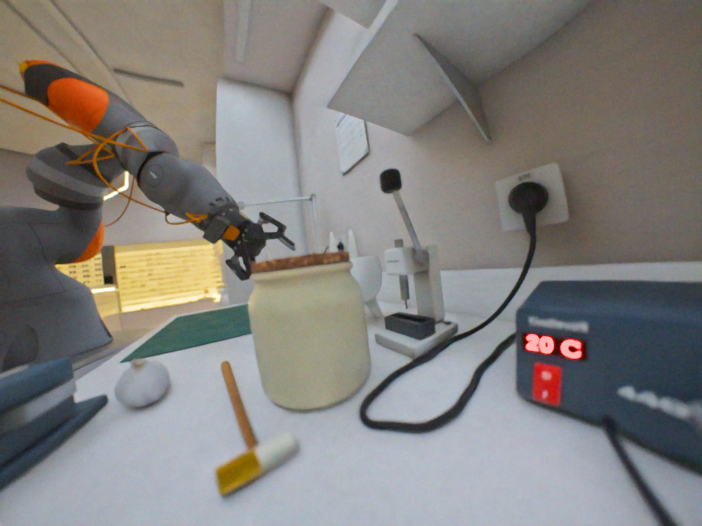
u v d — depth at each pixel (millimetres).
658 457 72
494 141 255
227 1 510
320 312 143
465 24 165
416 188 389
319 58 670
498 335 222
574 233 194
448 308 343
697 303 76
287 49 727
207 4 1461
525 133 220
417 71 228
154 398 150
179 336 367
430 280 256
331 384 143
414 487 79
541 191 180
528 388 111
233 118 822
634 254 154
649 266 141
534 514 60
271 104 923
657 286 102
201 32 1665
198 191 340
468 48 192
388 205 464
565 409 94
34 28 1521
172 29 1578
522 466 76
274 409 149
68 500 82
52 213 398
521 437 91
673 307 75
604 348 80
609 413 79
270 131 917
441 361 191
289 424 132
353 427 124
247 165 853
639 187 147
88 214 430
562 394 95
